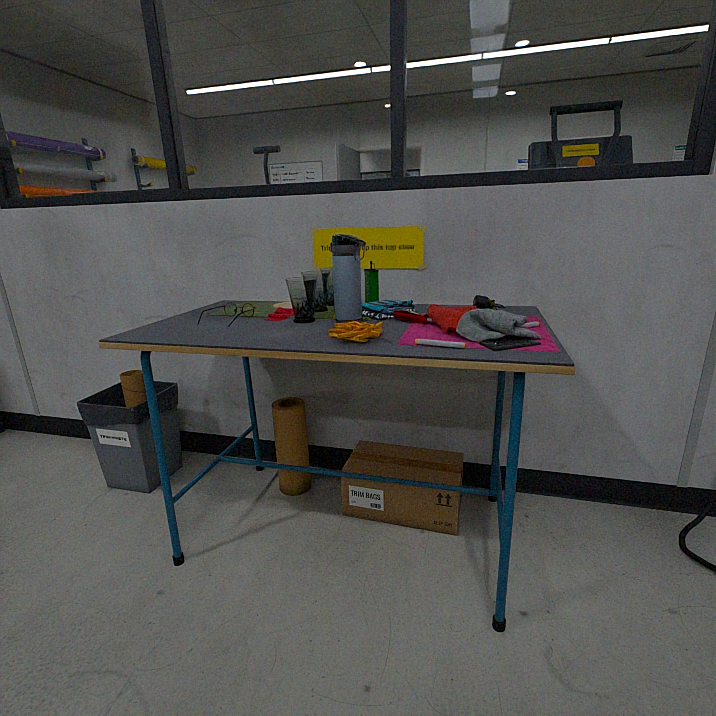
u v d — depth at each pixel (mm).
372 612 1193
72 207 1846
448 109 5846
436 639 1111
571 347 1491
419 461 1580
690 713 933
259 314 1423
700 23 3932
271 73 4873
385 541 1455
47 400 2240
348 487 1544
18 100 4196
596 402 1524
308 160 6529
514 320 1007
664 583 1259
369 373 1719
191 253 1764
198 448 2067
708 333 1371
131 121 5548
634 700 960
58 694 1009
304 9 3442
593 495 1627
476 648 1085
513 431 973
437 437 1726
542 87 5501
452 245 1491
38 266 1990
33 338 2134
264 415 1913
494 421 1644
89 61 4380
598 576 1290
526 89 5552
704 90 1230
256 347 1048
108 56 4266
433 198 1461
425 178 1468
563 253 1409
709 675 1008
